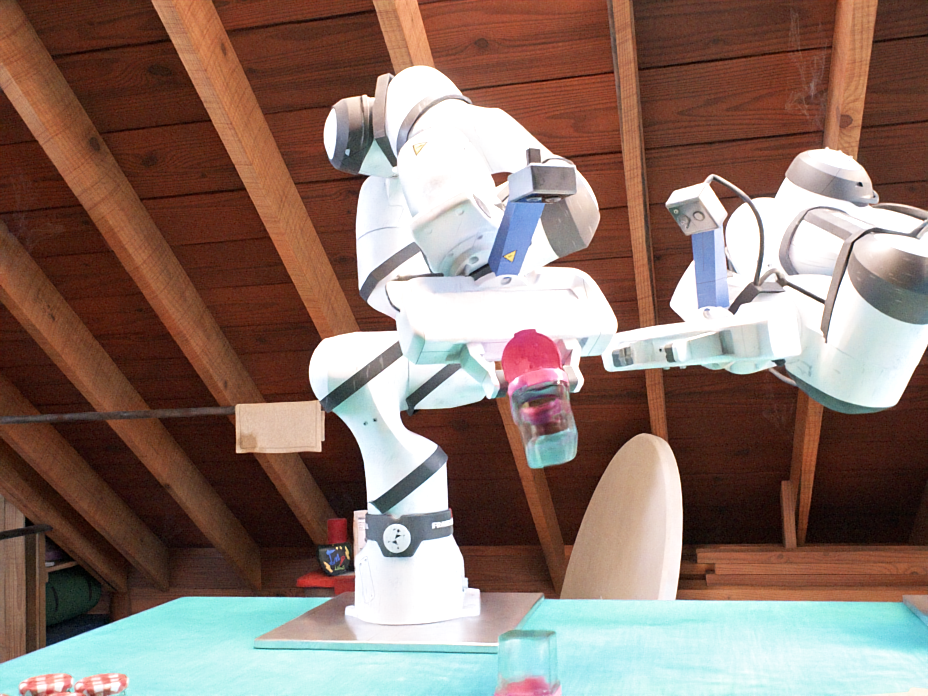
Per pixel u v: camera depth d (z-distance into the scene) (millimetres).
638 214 2311
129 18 2216
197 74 2118
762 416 3177
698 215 919
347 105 1272
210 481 3911
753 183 2410
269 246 2774
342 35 2193
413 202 914
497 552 4099
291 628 1232
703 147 2338
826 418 3150
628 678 984
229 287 2938
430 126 1116
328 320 2762
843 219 1010
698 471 3481
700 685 950
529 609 1296
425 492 1259
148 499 4092
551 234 958
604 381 3116
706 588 3235
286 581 4310
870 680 944
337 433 3527
